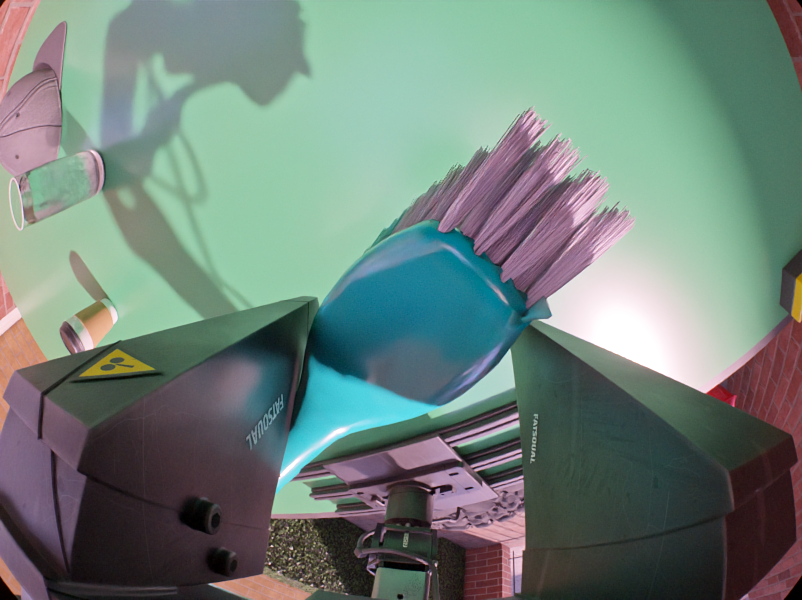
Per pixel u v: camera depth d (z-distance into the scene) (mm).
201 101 228
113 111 230
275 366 73
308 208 269
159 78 214
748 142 161
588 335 293
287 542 1679
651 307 268
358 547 292
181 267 317
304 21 191
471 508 1641
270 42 200
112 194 282
